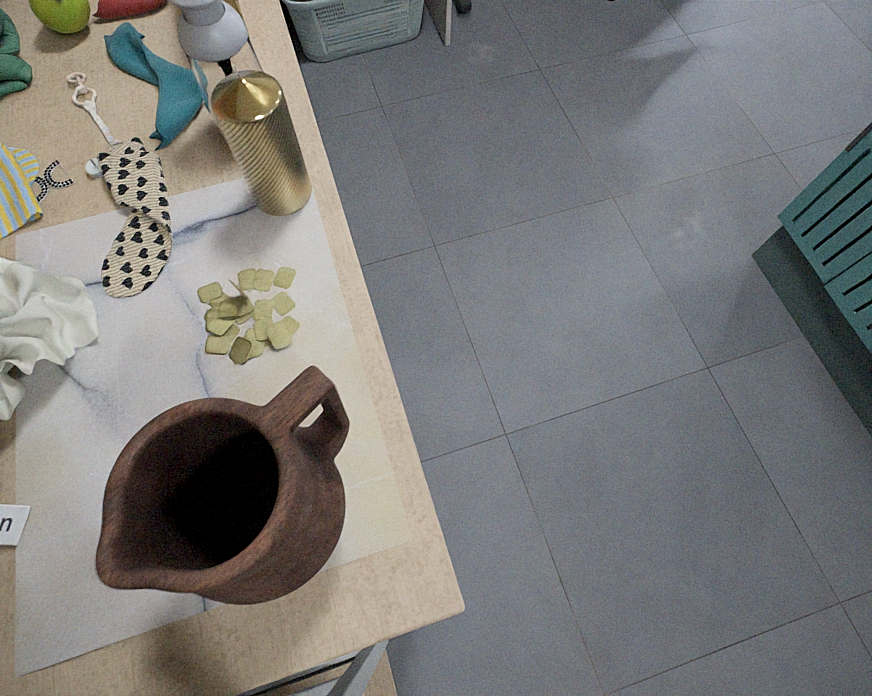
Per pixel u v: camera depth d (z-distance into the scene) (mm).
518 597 1201
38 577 432
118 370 503
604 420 1364
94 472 465
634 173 1683
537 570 1223
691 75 1857
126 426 482
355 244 1578
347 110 1793
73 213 579
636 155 1712
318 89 1833
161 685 404
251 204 580
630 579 1215
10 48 656
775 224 1605
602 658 1153
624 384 1402
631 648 1160
